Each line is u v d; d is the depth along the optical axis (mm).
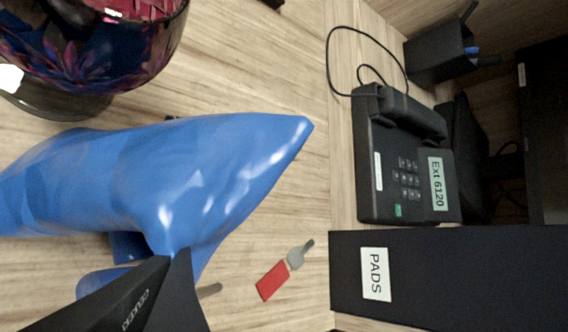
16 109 196
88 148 140
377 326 318
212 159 128
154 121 253
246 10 343
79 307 79
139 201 112
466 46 587
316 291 343
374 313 312
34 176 142
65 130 198
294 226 337
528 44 650
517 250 236
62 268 198
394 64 570
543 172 513
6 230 154
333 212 384
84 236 208
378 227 446
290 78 373
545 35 623
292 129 142
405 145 478
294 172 351
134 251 213
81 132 184
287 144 140
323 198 376
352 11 499
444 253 273
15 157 191
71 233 146
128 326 86
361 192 412
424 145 525
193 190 121
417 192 474
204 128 137
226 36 318
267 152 137
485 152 679
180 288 88
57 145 154
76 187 128
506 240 242
